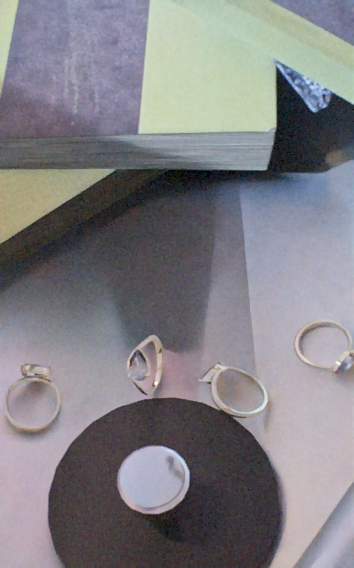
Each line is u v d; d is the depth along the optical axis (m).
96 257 0.404
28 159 0.400
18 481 0.365
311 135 0.421
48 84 0.401
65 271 0.402
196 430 0.361
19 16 0.420
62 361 0.385
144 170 0.411
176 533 0.343
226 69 0.396
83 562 0.343
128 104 0.392
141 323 0.389
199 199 0.412
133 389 0.378
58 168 0.403
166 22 0.411
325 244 0.398
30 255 0.407
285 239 0.400
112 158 0.397
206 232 0.405
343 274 0.391
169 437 0.360
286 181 0.412
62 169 0.403
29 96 0.399
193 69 0.398
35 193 0.399
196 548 0.340
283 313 0.386
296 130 0.423
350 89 0.382
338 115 0.425
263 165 0.394
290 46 0.373
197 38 0.405
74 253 0.406
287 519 0.350
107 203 0.412
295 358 0.377
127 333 0.388
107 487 0.353
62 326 0.392
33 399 0.379
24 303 0.398
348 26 0.375
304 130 0.423
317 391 0.371
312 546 0.177
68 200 0.396
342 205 0.405
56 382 0.381
